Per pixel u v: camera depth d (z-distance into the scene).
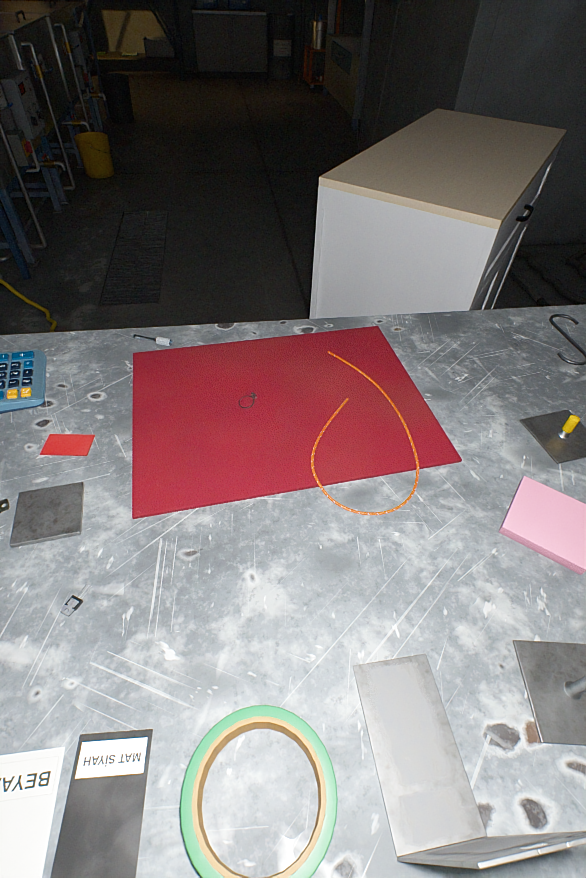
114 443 0.497
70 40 3.491
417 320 0.682
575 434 0.525
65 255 2.615
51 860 0.272
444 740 0.318
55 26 3.168
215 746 0.291
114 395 0.549
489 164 1.092
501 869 0.275
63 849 0.274
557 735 0.321
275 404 0.541
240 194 3.336
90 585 0.387
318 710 0.329
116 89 4.294
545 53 2.171
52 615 0.369
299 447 0.495
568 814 0.294
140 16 5.887
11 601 0.376
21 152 2.288
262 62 6.049
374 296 1.120
